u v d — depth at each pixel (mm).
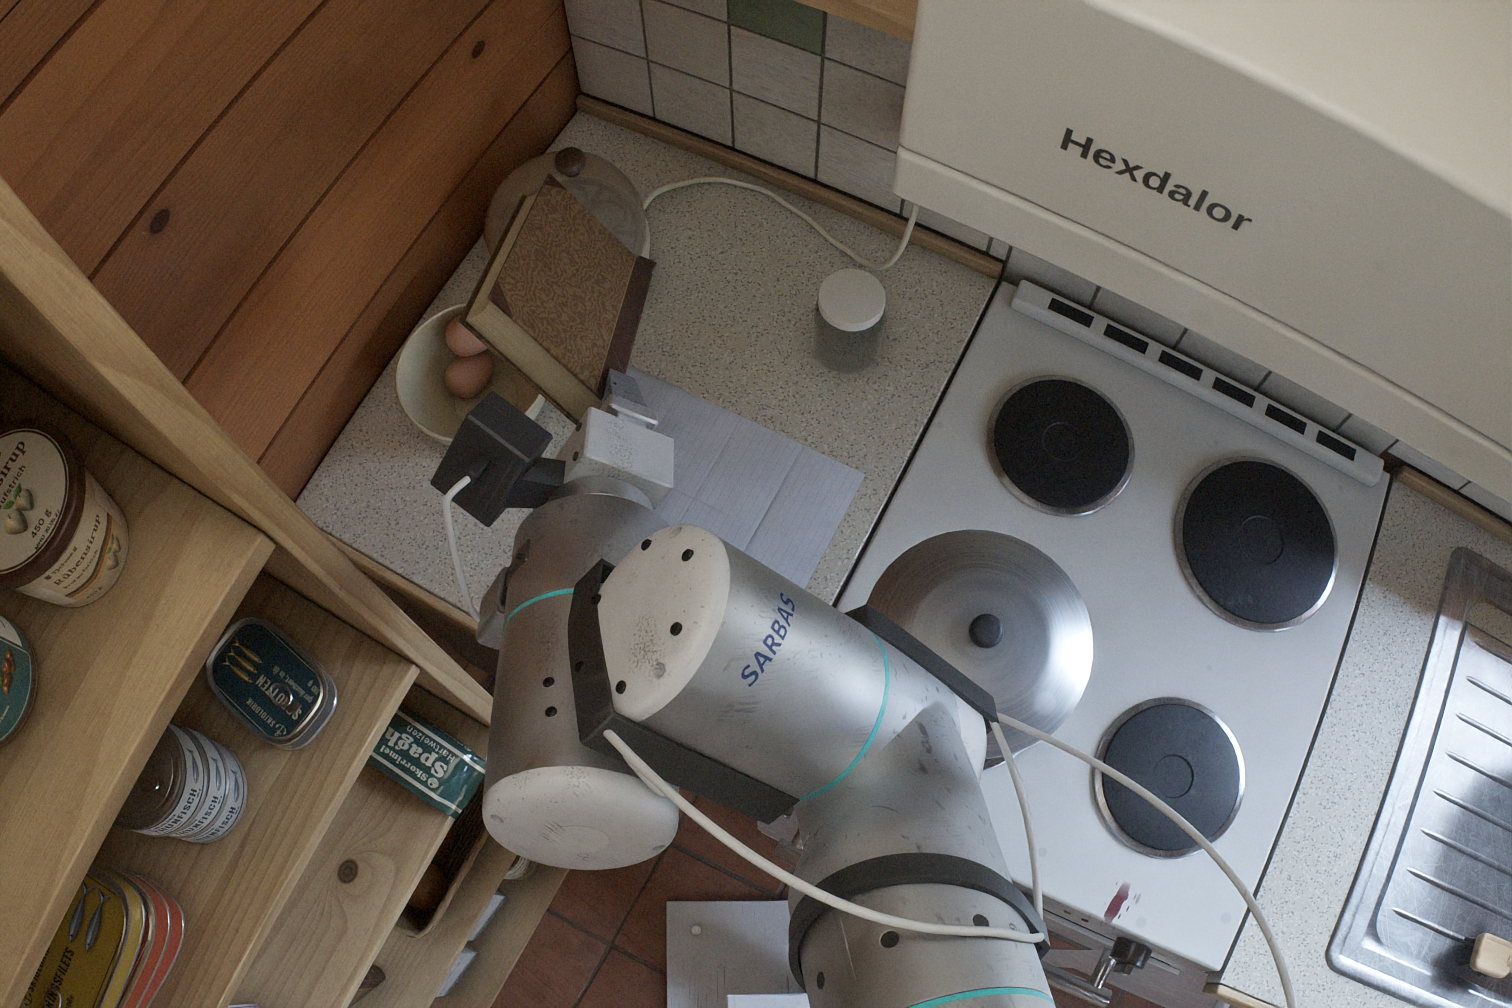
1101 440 1146
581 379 732
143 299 807
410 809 1093
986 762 1034
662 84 1226
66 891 508
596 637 534
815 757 532
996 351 1195
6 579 479
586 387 736
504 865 1396
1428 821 994
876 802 513
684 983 1784
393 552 1129
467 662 1869
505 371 1190
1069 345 1197
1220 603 1079
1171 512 1124
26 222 327
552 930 1832
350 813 1091
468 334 1130
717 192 1279
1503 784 1000
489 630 663
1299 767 1021
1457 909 957
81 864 514
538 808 528
